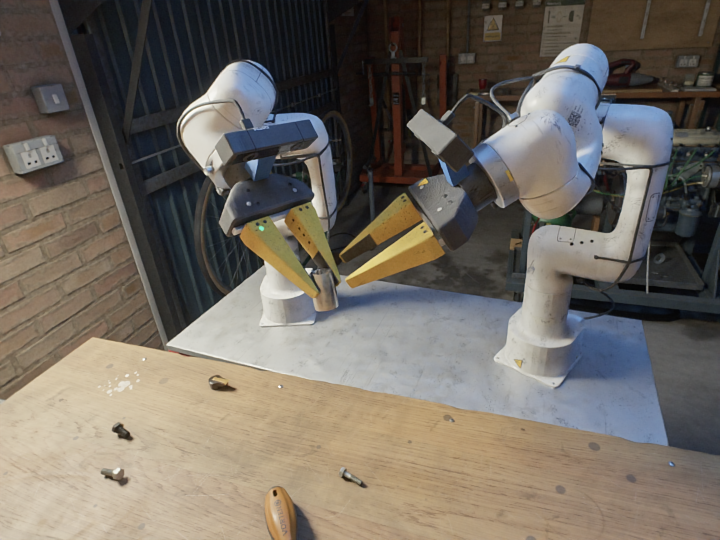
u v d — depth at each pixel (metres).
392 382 0.860
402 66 3.679
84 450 0.623
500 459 0.574
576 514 0.505
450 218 0.475
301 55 3.031
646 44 3.619
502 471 0.558
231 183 0.569
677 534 0.480
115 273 1.790
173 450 0.615
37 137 1.443
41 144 1.425
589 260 0.722
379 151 4.517
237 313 1.103
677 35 3.533
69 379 0.757
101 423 0.665
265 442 0.618
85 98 1.595
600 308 2.341
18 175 1.408
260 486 0.558
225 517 0.525
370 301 1.118
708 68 3.582
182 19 1.981
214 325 1.062
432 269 2.887
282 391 0.704
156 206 1.933
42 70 1.446
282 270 0.541
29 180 1.441
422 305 1.089
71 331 1.632
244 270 2.637
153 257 1.884
